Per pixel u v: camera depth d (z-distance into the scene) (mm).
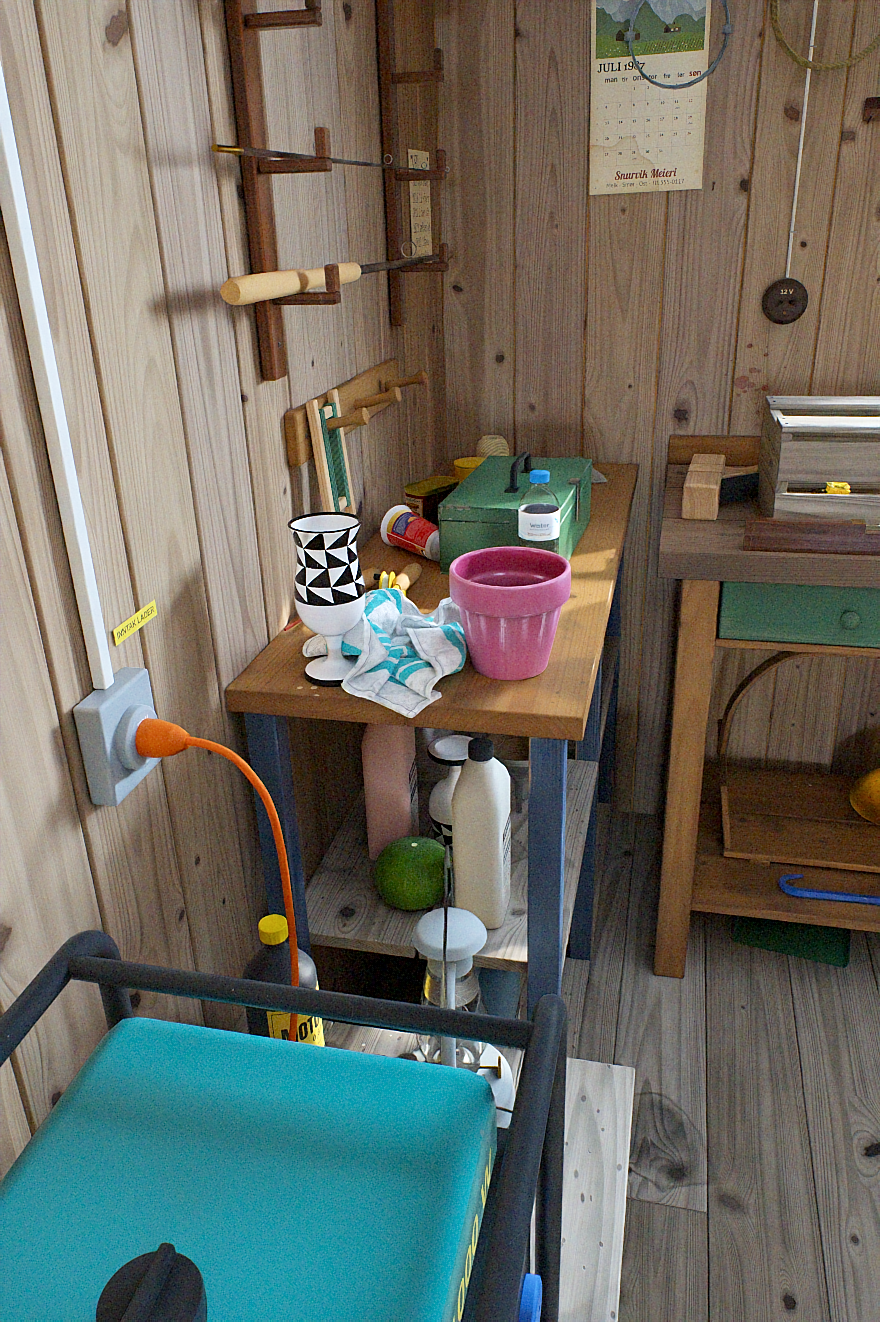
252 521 1221
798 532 1540
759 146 1840
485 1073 1128
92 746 881
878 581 1521
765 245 1904
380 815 1449
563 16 1828
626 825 2434
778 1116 1653
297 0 1247
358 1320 536
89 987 935
